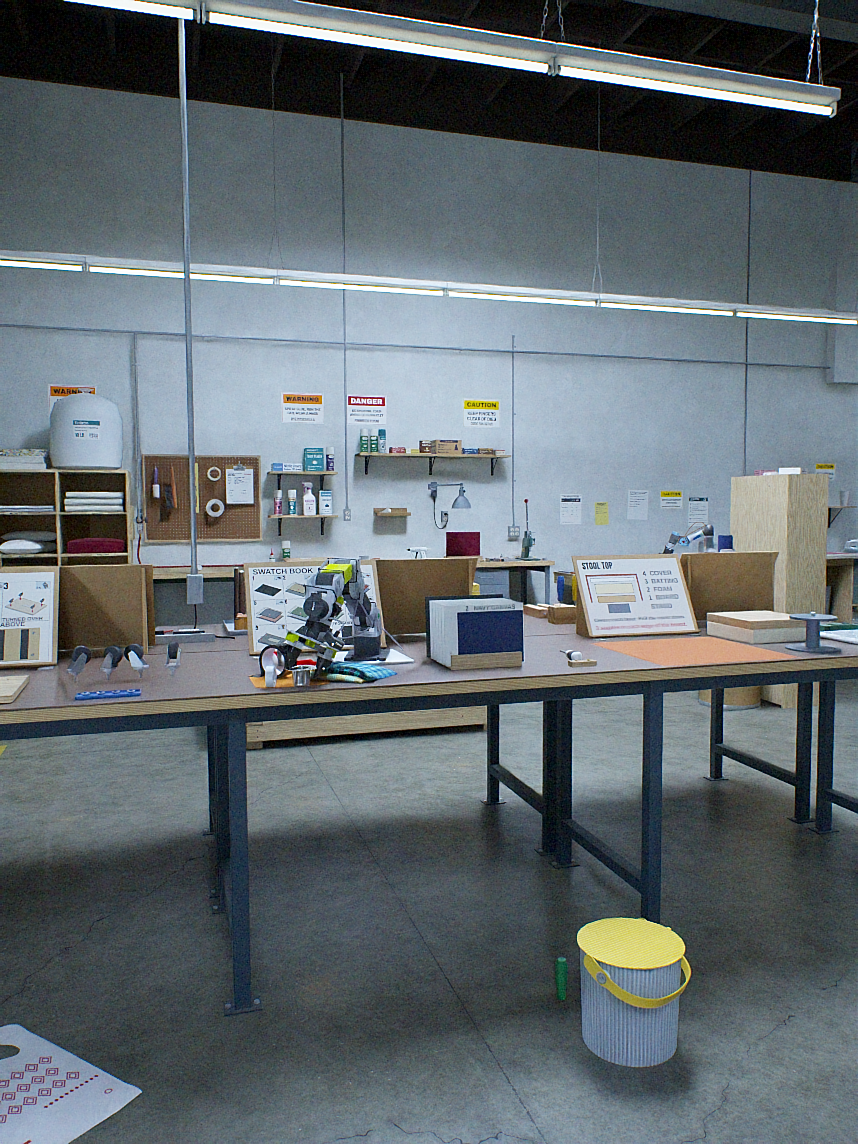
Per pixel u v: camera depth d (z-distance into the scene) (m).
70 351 6.961
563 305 8.138
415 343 7.760
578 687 2.604
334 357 7.563
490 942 2.742
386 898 3.058
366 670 2.463
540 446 8.166
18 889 3.145
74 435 6.565
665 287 8.428
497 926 2.847
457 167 7.762
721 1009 2.367
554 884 3.166
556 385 8.172
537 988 2.476
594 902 3.018
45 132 6.806
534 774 4.490
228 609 7.448
